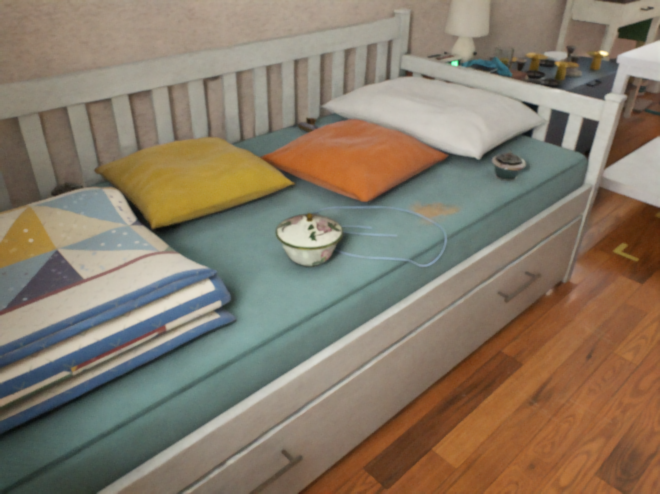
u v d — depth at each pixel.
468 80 2.116
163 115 1.689
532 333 1.867
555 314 1.955
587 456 1.456
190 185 1.370
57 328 0.874
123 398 0.918
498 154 1.828
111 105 1.575
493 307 1.703
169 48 1.667
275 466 1.193
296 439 1.208
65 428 0.865
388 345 1.333
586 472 1.415
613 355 1.783
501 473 1.409
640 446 1.486
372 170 1.487
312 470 1.316
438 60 2.314
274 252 1.300
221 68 1.756
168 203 1.324
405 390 1.500
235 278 1.210
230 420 1.022
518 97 1.992
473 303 1.583
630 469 1.425
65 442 0.845
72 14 1.447
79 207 1.196
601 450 1.473
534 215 1.701
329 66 2.143
